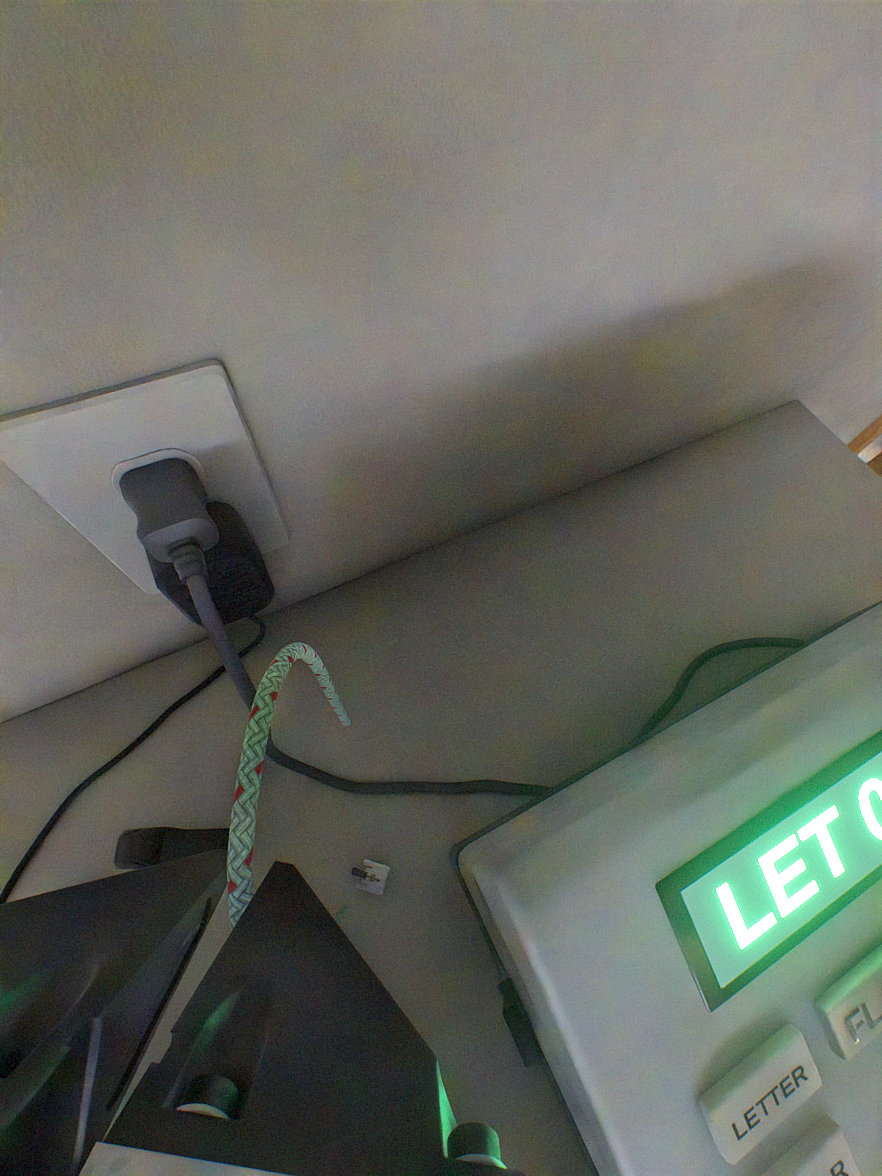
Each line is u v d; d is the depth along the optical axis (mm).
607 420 350
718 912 140
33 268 136
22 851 280
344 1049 59
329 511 288
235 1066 57
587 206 200
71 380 164
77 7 104
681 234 236
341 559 339
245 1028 61
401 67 136
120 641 299
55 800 293
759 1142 139
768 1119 136
